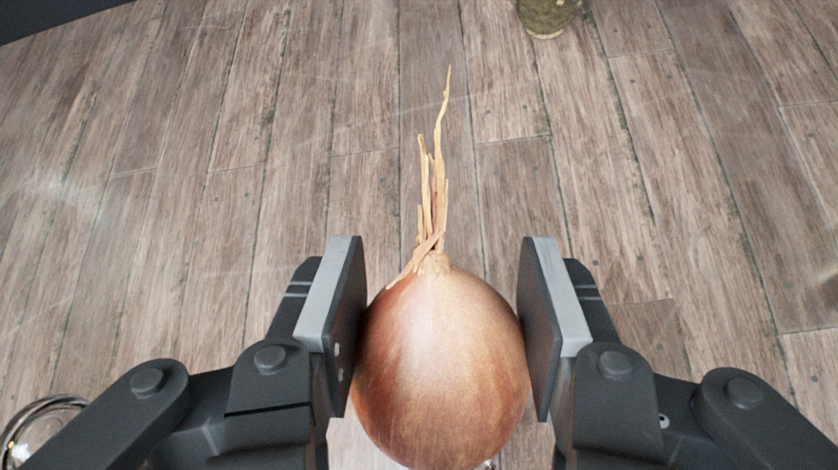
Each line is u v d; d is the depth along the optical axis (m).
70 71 0.586
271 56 0.505
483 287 0.103
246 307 0.379
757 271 0.310
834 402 0.265
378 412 0.097
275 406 0.066
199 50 0.538
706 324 0.303
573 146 0.382
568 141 0.385
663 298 0.317
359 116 0.441
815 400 0.269
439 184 0.090
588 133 0.384
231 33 0.539
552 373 0.082
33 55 0.631
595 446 0.059
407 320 0.096
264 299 0.379
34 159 0.523
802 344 0.284
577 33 0.433
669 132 0.369
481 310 0.097
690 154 0.358
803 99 0.357
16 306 0.432
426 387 0.092
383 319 0.099
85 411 0.065
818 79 0.362
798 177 0.331
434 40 0.464
